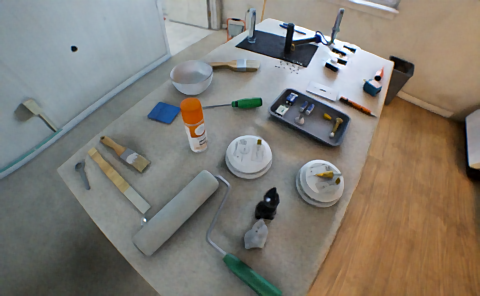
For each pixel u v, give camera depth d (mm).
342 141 585
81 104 1878
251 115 683
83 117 1950
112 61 1943
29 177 1559
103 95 2050
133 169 567
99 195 518
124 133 646
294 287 394
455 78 1718
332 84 786
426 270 1137
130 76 2226
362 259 1195
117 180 543
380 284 1102
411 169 1579
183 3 2930
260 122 665
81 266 1171
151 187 536
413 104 2076
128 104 2071
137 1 1811
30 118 1533
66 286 1103
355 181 536
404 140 1767
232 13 2788
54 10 1341
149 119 679
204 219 487
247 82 785
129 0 1742
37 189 1492
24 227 1311
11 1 1185
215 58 890
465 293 1077
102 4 1573
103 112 2014
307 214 490
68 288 1097
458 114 1877
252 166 529
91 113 2013
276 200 407
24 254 1207
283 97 720
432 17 1558
